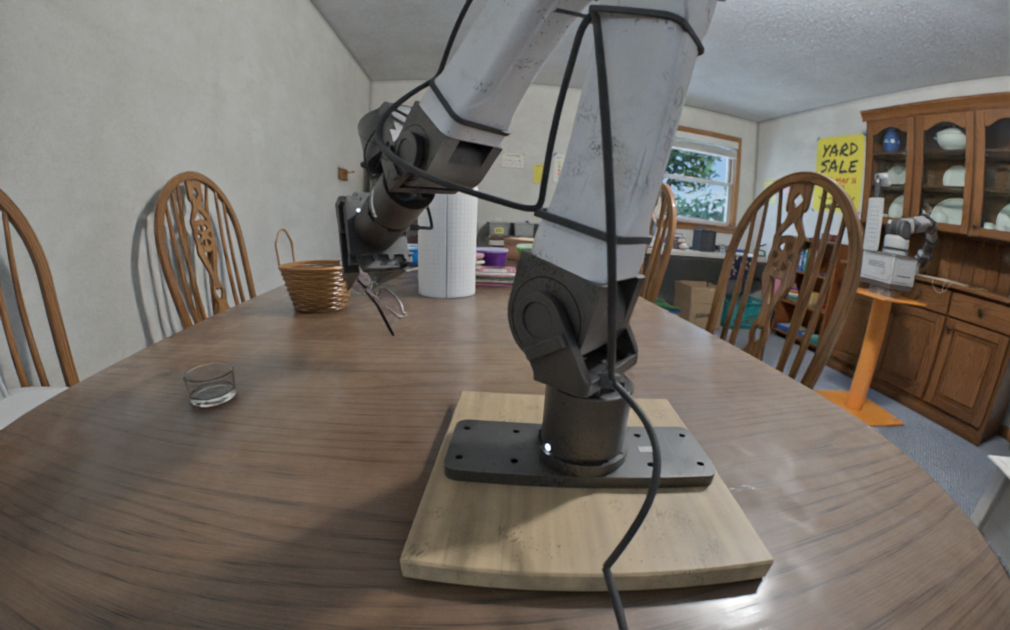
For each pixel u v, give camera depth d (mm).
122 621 116
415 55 2693
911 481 224
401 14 2009
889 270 1468
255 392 389
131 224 813
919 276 1634
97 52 560
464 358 525
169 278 851
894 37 1260
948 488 983
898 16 1077
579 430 240
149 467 239
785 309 3206
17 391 341
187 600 143
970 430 1248
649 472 246
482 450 273
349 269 435
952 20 864
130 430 280
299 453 292
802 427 336
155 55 768
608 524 212
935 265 1751
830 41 1587
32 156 459
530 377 469
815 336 2828
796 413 366
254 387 401
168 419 311
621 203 200
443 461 273
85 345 665
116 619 115
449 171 308
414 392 419
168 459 254
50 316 476
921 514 185
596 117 199
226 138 1236
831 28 1452
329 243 2553
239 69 1228
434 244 860
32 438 225
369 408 377
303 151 1989
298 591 168
